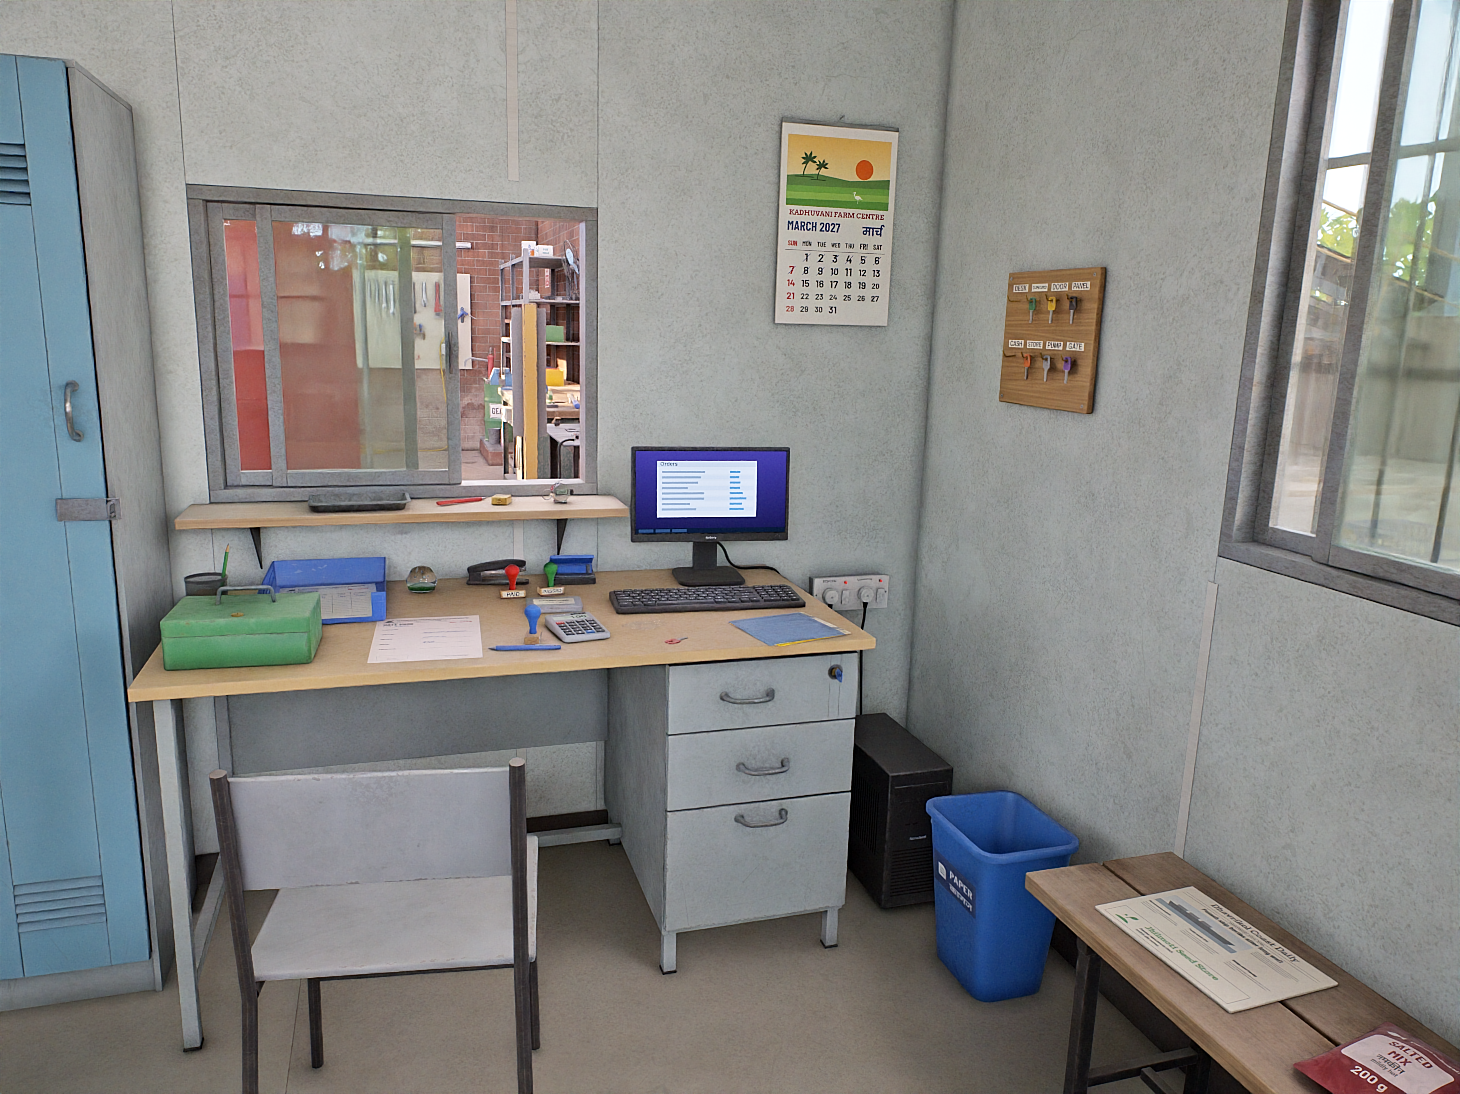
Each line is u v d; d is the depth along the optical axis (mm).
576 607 2327
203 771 2531
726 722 2170
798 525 2860
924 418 2905
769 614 2354
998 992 2207
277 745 2521
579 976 2261
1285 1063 1401
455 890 1740
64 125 1803
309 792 1406
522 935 1511
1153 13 1996
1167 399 1998
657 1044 2055
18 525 1908
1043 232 2356
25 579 1929
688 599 2384
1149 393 2045
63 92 1793
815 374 2784
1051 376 2313
